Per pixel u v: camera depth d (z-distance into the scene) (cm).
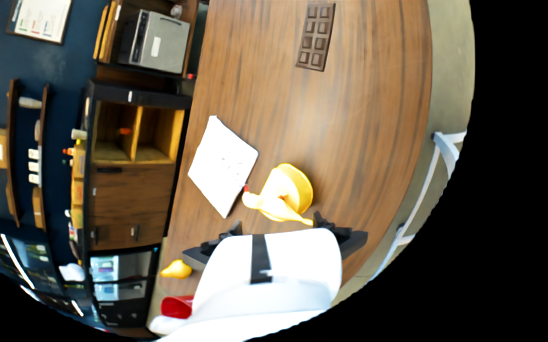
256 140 44.1
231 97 53.5
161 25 176.7
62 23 175.6
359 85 28.6
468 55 28.6
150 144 221.3
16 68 154.4
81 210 136.0
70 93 181.4
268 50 46.6
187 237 54.2
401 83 22.5
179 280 50.7
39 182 140.4
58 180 171.0
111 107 201.2
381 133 23.7
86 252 130.7
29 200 151.6
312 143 33.5
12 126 142.1
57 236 161.4
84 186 136.8
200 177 54.0
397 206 16.6
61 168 173.7
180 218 59.3
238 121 49.8
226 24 60.7
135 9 213.6
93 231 138.7
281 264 8.7
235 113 51.1
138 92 162.4
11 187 126.1
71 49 181.6
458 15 36.2
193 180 55.6
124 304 150.5
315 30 37.1
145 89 193.2
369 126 25.7
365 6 29.3
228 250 12.6
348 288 36.6
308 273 6.1
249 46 51.7
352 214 23.0
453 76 40.5
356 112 28.2
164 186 175.3
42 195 143.2
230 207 43.2
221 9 64.0
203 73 65.4
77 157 138.5
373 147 24.2
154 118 225.7
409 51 21.9
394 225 44.4
